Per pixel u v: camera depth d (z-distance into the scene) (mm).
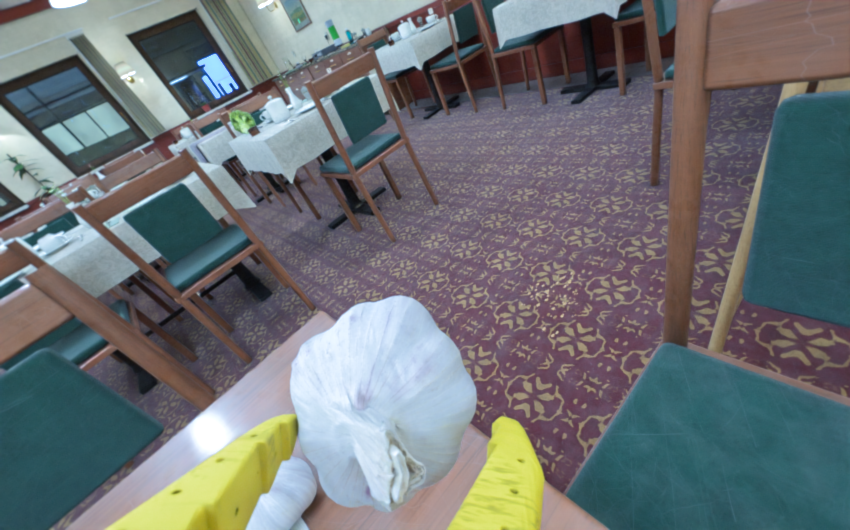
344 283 1978
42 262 1211
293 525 255
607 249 1418
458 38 3131
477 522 64
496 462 80
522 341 1241
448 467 100
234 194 1808
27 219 2144
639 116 2144
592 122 2322
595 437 929
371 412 85
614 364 1056
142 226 1364
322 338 106
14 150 5194
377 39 4100
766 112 1700
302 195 2726
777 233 378
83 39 5247
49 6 5047
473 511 66
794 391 439
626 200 1601
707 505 391
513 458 82
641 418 480
